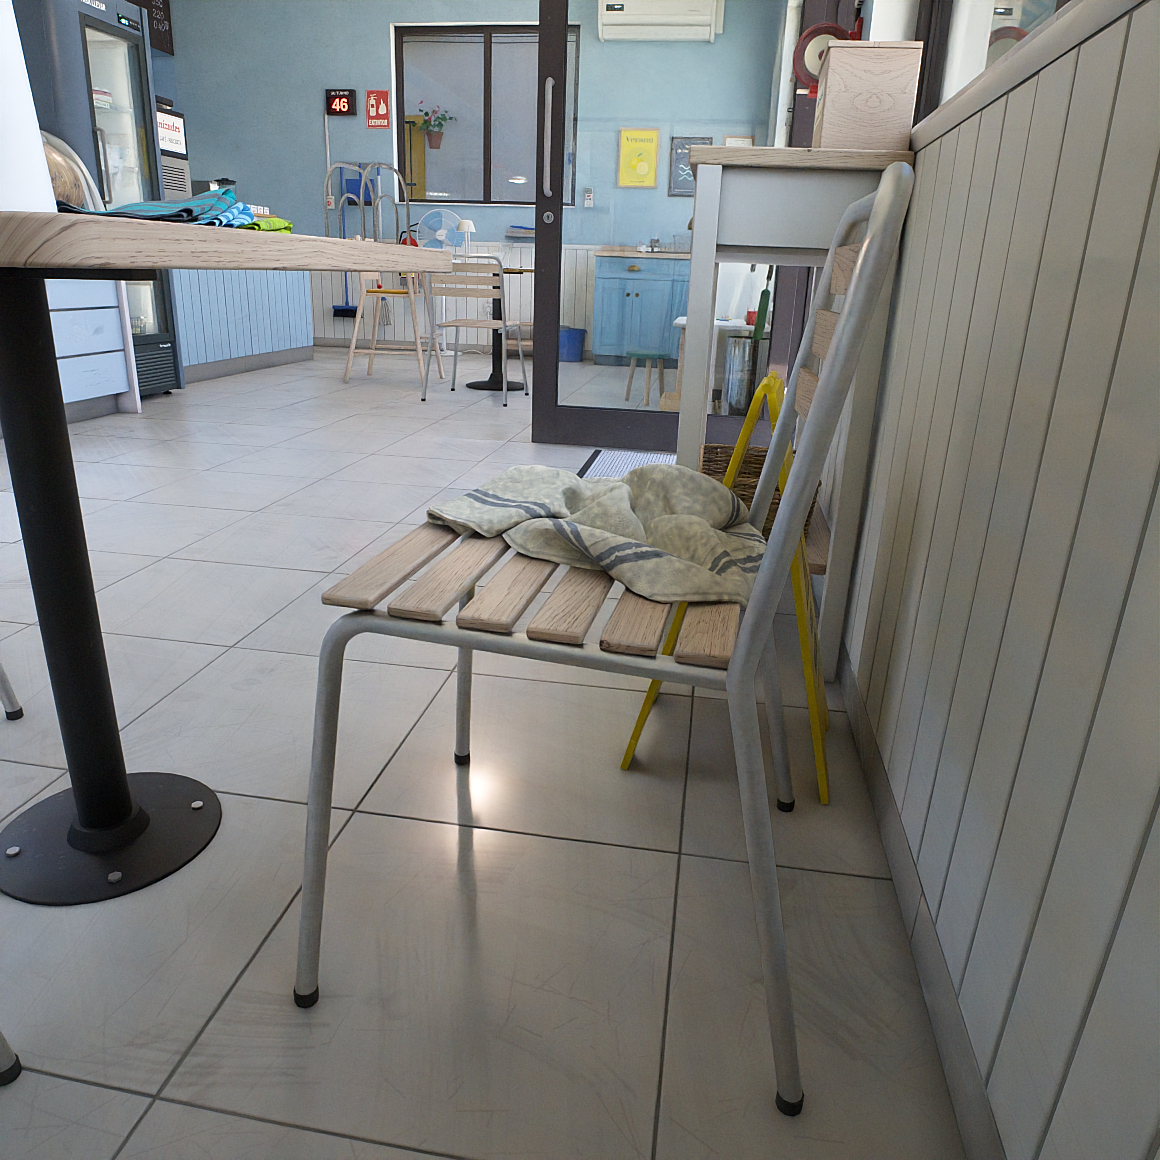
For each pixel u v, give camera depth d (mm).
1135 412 554
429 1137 729
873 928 991
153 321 4628
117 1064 780
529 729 1402
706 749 1362
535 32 6814
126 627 1722
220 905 986
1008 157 857
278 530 2388
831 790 1263
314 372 5922
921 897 938
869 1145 734
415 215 7331
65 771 1231
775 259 1700
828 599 1551
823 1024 858
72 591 963
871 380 1413
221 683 1510
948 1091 787
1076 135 684
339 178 7326
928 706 983
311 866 815
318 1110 748
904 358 1272
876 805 1198
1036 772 663
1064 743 618
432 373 6091
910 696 1069
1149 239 552
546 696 1515
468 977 901
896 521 1238
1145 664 515
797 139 3159
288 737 1347
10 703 1348
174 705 1428
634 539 906
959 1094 756
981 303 913
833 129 1330
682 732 1412
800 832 1163
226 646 1659
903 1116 762
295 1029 829
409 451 3476
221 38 7088
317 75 7071
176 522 2426
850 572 1528
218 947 925
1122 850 520
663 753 1347
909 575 1131
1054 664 648
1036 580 699
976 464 883
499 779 1260
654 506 965
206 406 4391
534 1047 821
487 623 728
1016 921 672
